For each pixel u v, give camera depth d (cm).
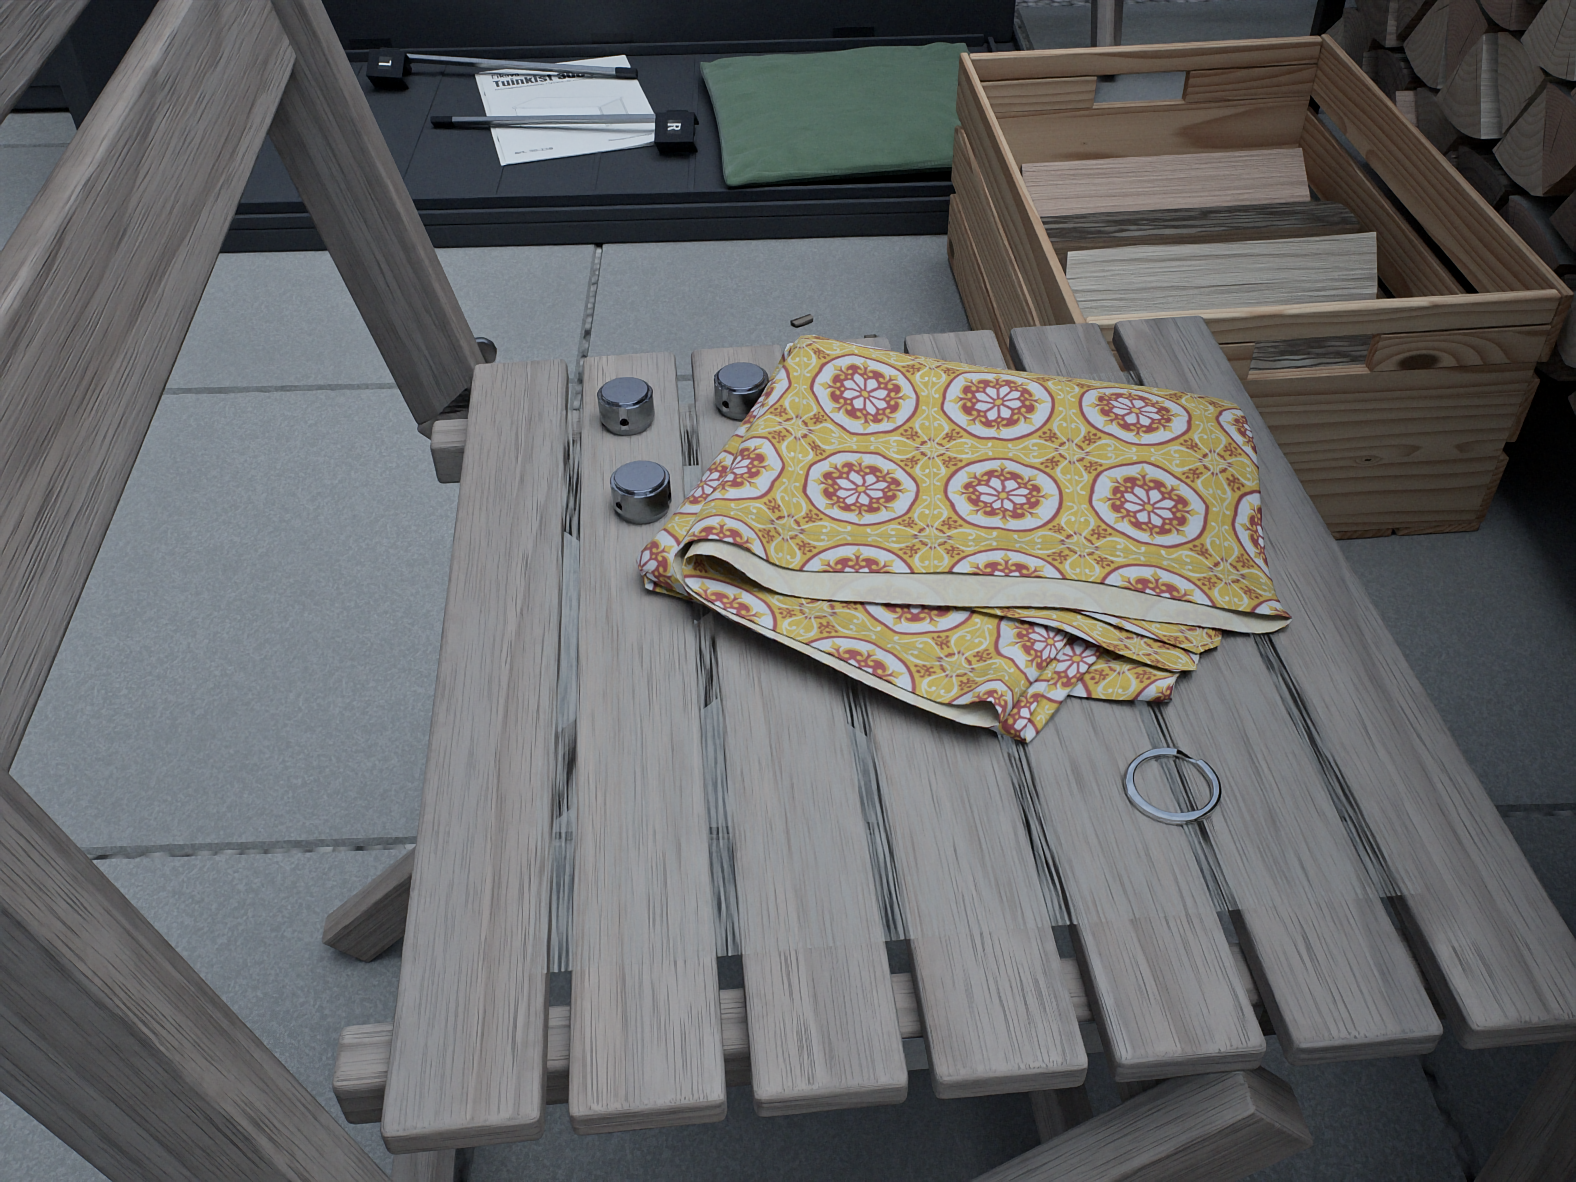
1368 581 124.3
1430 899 45.2
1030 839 99.2
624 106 192.3
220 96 50.3
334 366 152.4
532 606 56.2
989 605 53.4
